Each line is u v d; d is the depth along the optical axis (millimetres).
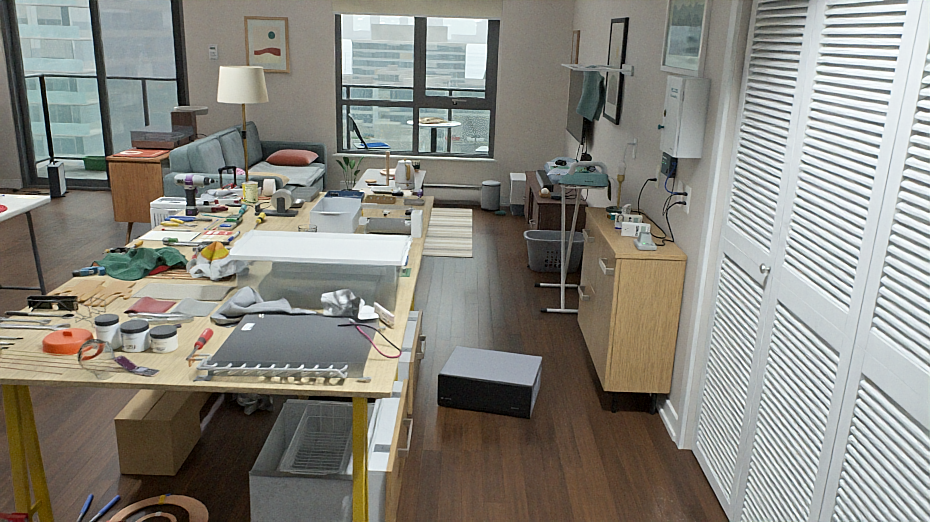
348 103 7594
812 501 2137
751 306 2654
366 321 2275
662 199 3761
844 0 2066
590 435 3364
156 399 3048
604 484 2999
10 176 7803
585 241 4150
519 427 3412
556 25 7298
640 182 4246
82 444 3154
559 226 5883
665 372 3444
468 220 7111
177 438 2971
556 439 3321
